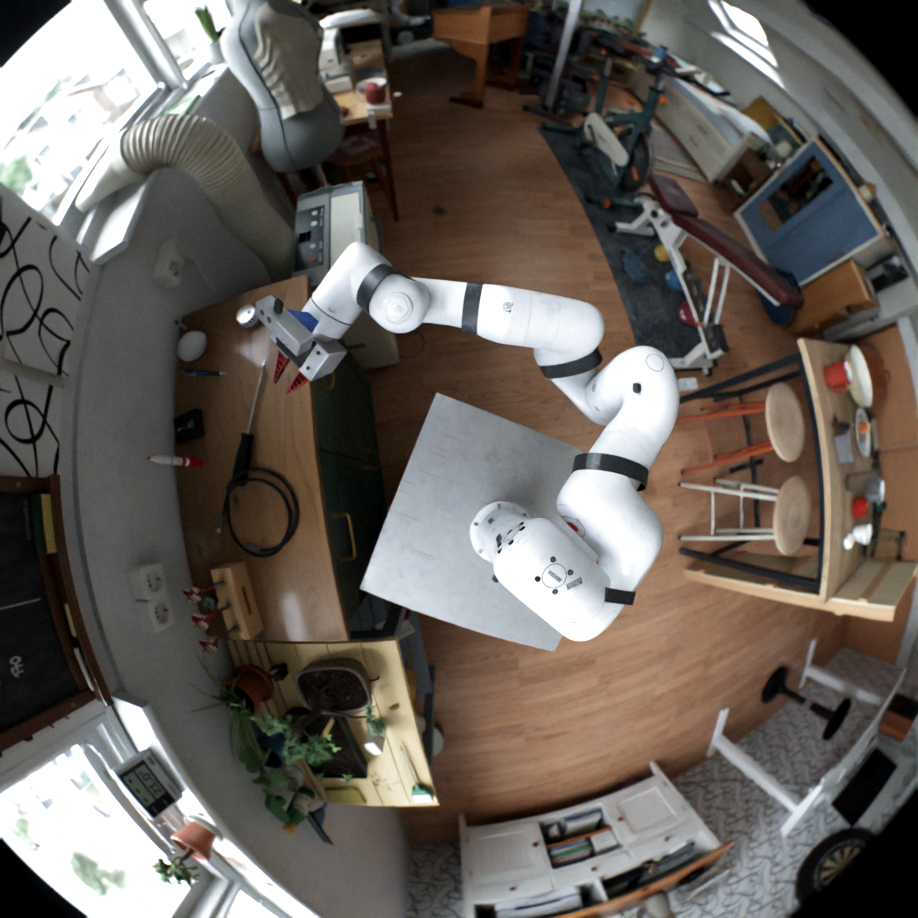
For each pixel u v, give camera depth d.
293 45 0.307
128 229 0.342
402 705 0.609
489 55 1.746
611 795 1.135
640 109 1.759
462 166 1.609
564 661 1.374
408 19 1.550
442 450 0.653
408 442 1.462
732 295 1.551
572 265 1.543
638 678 1.357
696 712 1.318
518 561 0.337
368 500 1.077
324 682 0.567
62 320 0.290
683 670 1.354
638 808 0.945
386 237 1.554
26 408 0.232
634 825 0.826
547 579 0.326
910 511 0.781
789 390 0.831
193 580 0.572
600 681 1.360
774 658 1.332
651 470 1.453
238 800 0.388
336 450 0.774
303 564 0.578
